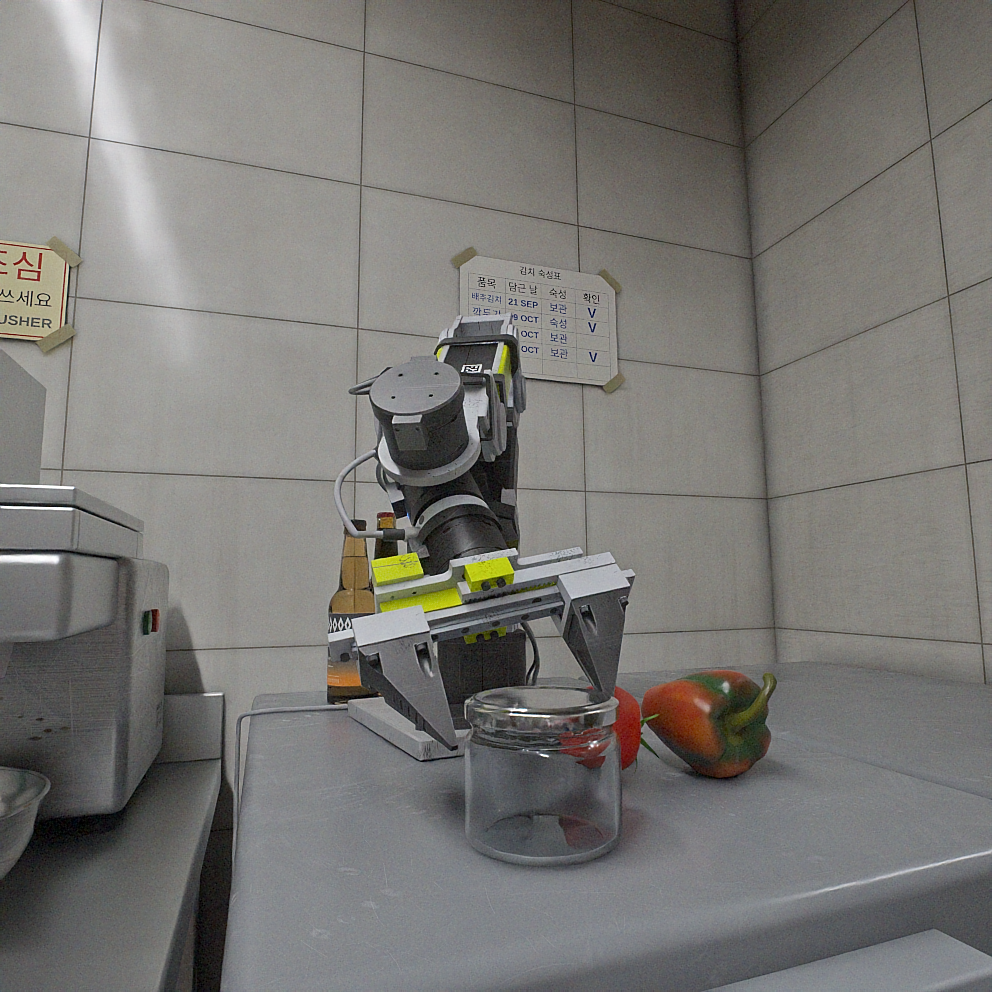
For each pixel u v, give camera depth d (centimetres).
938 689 82.6
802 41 123.7
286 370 101.9
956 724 62.4
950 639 93.7
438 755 52.6
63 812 60.9
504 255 116.8
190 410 96.7
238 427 98.6
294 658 97.4
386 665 37.2
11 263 90.6
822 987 26.7
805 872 31.2
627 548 118.1
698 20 139.0
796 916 28.6
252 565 97.0
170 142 100.1
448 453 44.3
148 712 74.5
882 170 106.5
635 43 132.5
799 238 123.6
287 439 100.8
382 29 114.2
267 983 22.8
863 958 28.7
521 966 24.6
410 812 40.3
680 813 39.6
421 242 111.9
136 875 54.1
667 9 136.5
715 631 122.2
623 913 27.6
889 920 30.2
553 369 116.8
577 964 25.2
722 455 127.4
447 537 43.9
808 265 121.3
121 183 97.1
